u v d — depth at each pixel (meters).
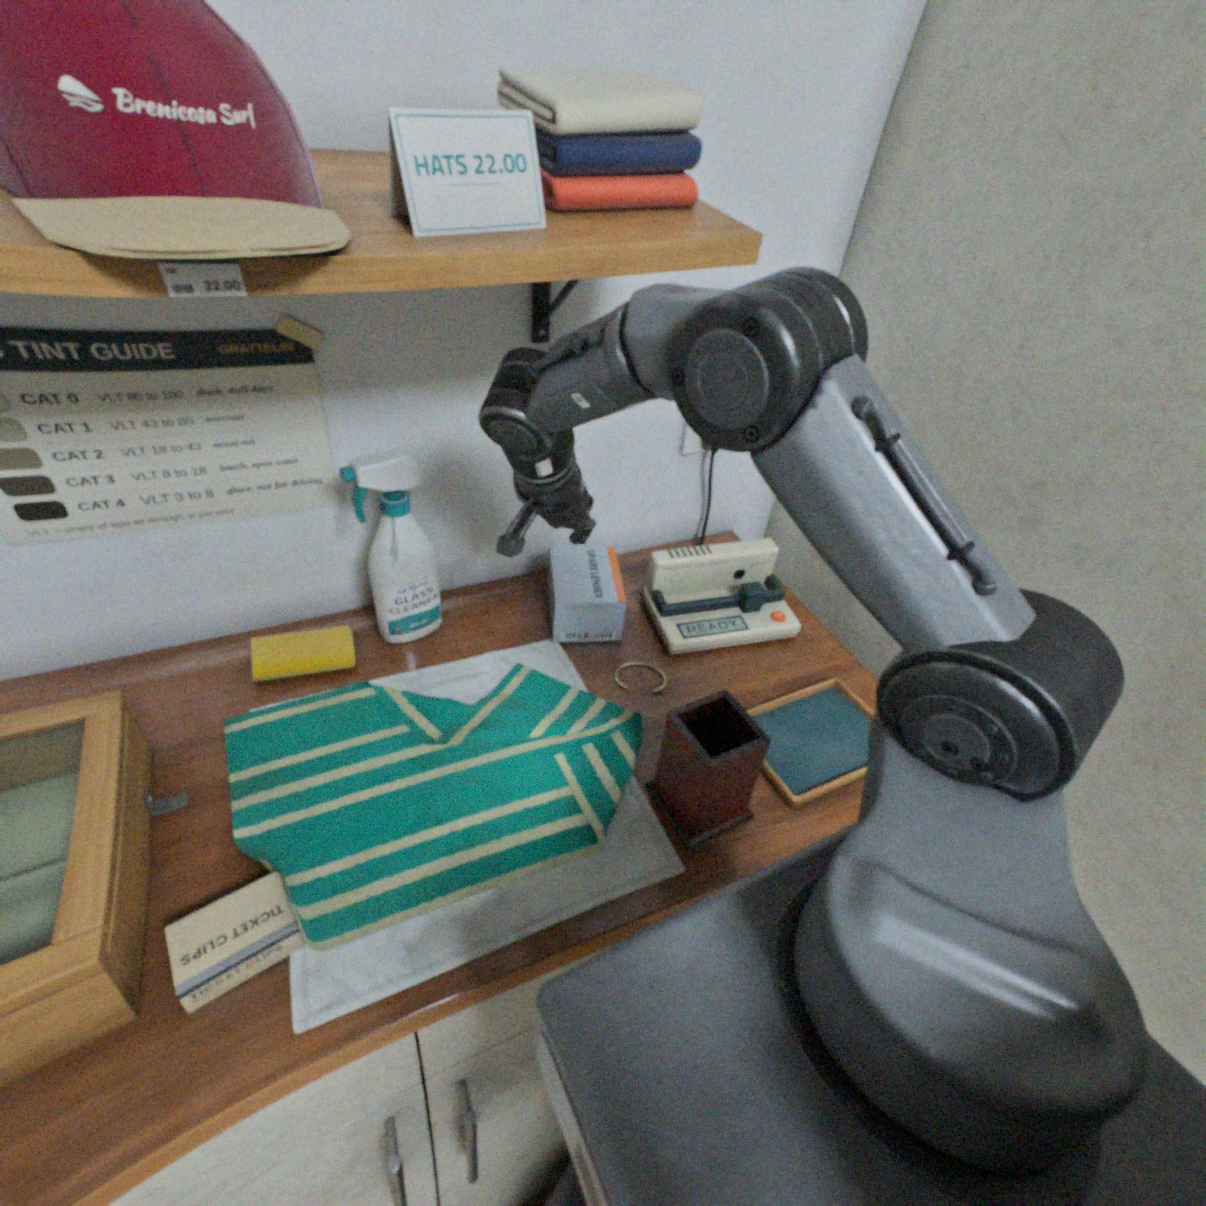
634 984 0.411
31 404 0.717
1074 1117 0.327
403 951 0.667
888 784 0.429
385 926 0.681
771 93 0.806
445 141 0.520
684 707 0.739
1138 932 0.823
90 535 0.807
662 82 0.615
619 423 0.984
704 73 0.767
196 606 0.908
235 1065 0.605
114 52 0.429
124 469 0.778
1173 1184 0.386
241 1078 0.600
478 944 0.676
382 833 0.748
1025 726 0.394
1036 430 0.780
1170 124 0.662
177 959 0.624
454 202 0.533
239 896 0.660
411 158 0.513
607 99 0.568
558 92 0.567
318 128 0.670
